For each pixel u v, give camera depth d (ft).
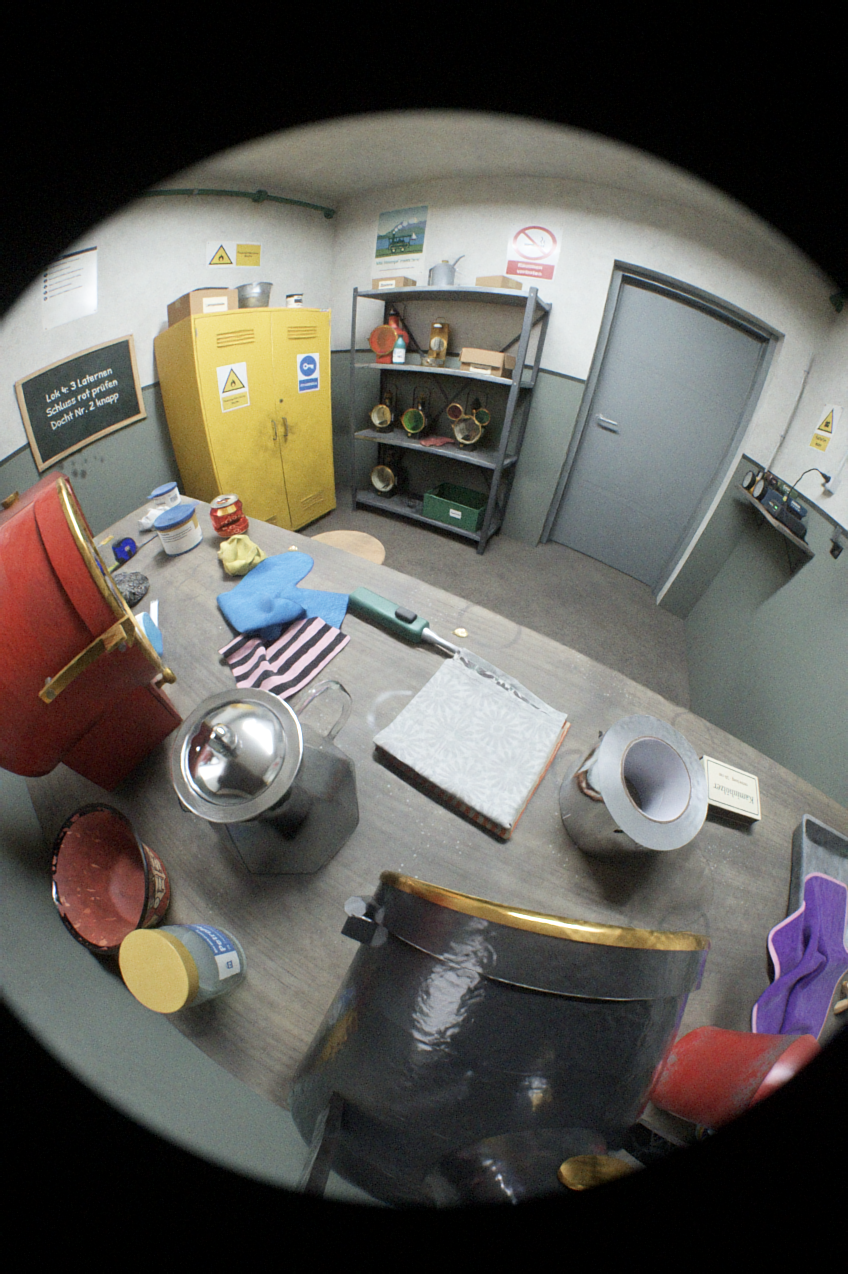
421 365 4.837
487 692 1.147
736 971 0.494
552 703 1.188
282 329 3.461
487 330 4.413
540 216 2.077
